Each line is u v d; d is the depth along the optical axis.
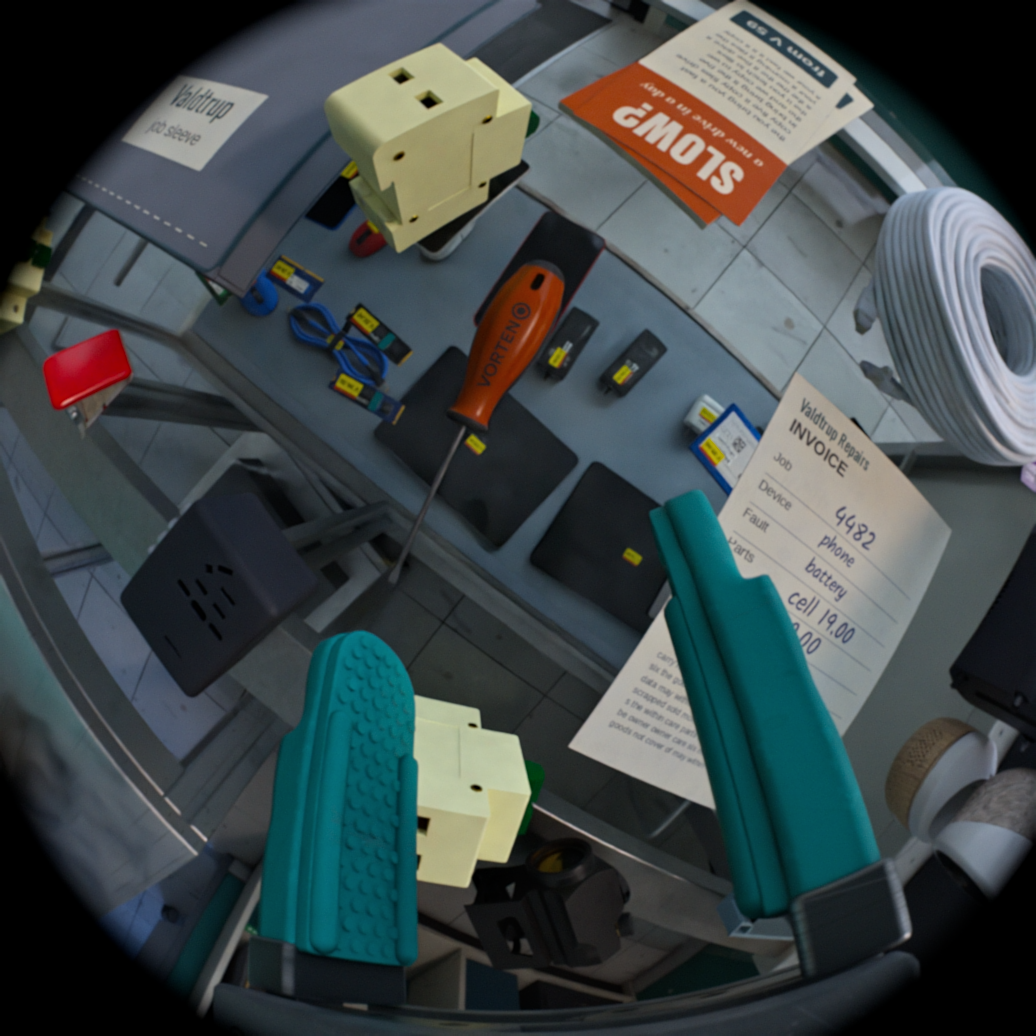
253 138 0.159
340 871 0.072
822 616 0.240
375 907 0.076
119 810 0.217
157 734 1.180
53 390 0.160
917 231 0.170
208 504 0.169
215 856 1.239
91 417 0.198
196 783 0.269
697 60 0.190
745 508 0.230
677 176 0.201
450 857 0.154
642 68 0.190
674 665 0.237
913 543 0.240
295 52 0.152
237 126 0.157
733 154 0.201
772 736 0.054
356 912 0.071
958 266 0.165
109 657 1.141
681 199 0.204
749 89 0.195
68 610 0.248
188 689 0.172
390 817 0.094
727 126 0.198
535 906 0.212
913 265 0.177
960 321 0.168
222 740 0.324
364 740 0.099
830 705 0.248
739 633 0.066
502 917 0.209
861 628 0.243
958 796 0.210
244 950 0.762
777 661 0.061
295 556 0.213
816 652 0.243
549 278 0.190
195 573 0.167
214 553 0.166
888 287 0.199
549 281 0.190
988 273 0.190
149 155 0.153
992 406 0.175
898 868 0.281
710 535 0.080
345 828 0.081
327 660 0.104
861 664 0.246
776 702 0.057
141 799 0.217
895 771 0.249
